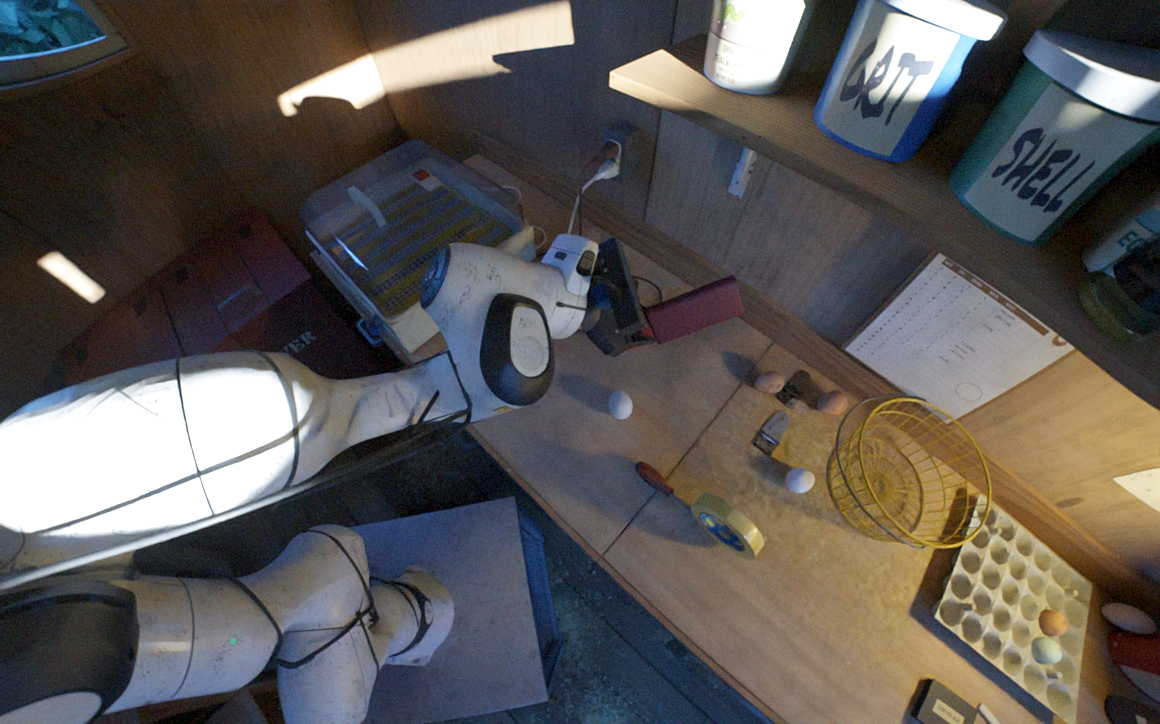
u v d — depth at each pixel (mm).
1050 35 230
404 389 411
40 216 757
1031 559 548
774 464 686
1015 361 467
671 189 771
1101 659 479
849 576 587
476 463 1559
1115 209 307
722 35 391
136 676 214
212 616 286
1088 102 210
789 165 378
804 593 577
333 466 1539
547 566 1368
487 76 920
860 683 504
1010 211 298
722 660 532
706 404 746
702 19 515
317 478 219
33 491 139
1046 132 243
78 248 867
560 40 706
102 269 952
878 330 614
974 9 238
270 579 372
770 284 750
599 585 1337
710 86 434
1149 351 250
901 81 303
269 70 1038
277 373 242
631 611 1294
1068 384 443
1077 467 485
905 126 333
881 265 568
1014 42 272
